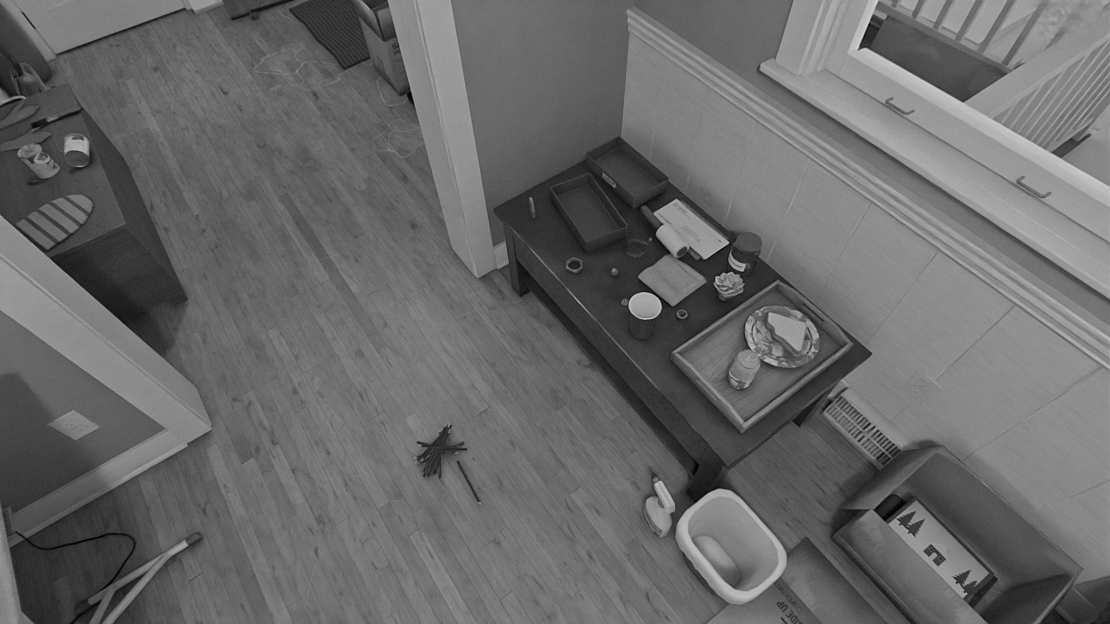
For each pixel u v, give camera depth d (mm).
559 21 1843
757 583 1581
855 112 1488
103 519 1982
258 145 2976
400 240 2602
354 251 2577
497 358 2264
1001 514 1643
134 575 1855
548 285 2063
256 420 2159
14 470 1781
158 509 1994
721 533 1811
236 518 1969
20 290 1419
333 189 2788
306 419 2155
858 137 1533
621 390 2059
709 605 1777
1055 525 1615
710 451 1586
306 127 3038
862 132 1460
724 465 1558
